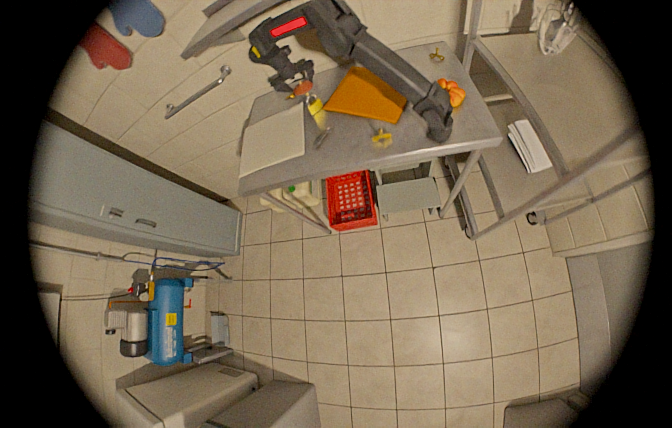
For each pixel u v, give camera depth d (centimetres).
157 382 88.9
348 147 57.9
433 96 37.8
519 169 69.8
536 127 38.3
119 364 81.1
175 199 113.3
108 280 90.8
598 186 57.0
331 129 62.1
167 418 60.1
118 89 60.4
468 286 107.1
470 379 90.0
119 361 81.9
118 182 78.8
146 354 89.4
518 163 70.6
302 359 123.6
